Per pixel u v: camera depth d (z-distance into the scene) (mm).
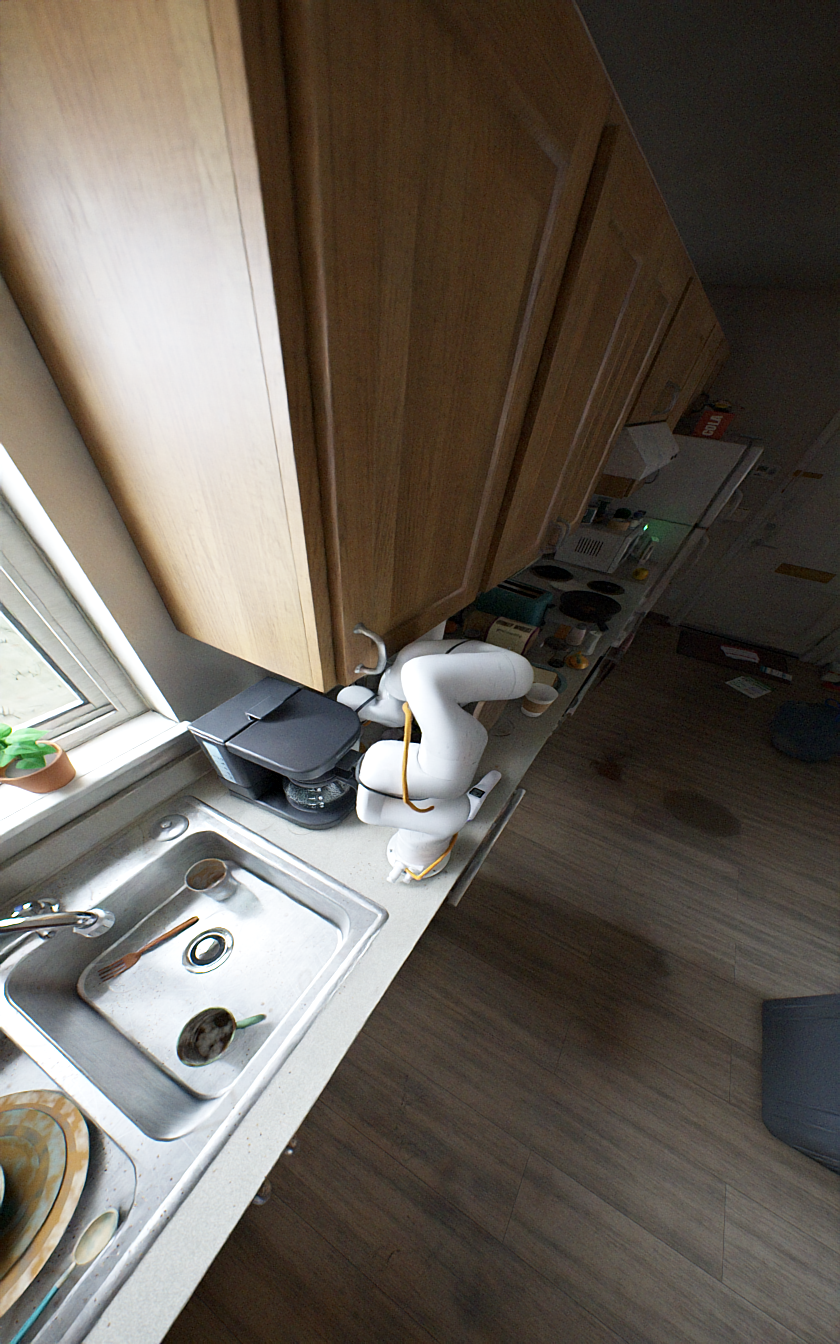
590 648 1515
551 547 1166
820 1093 1049
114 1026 703
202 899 879
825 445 2452
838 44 709
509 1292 893
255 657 640
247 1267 886
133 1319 416
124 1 211
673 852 1801
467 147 310
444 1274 903
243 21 198
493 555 864
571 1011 1306
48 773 643
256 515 423
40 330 388
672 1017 1320
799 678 3095
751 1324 891
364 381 346
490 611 1602
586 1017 1297
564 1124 1105
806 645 3237
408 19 241
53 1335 405
